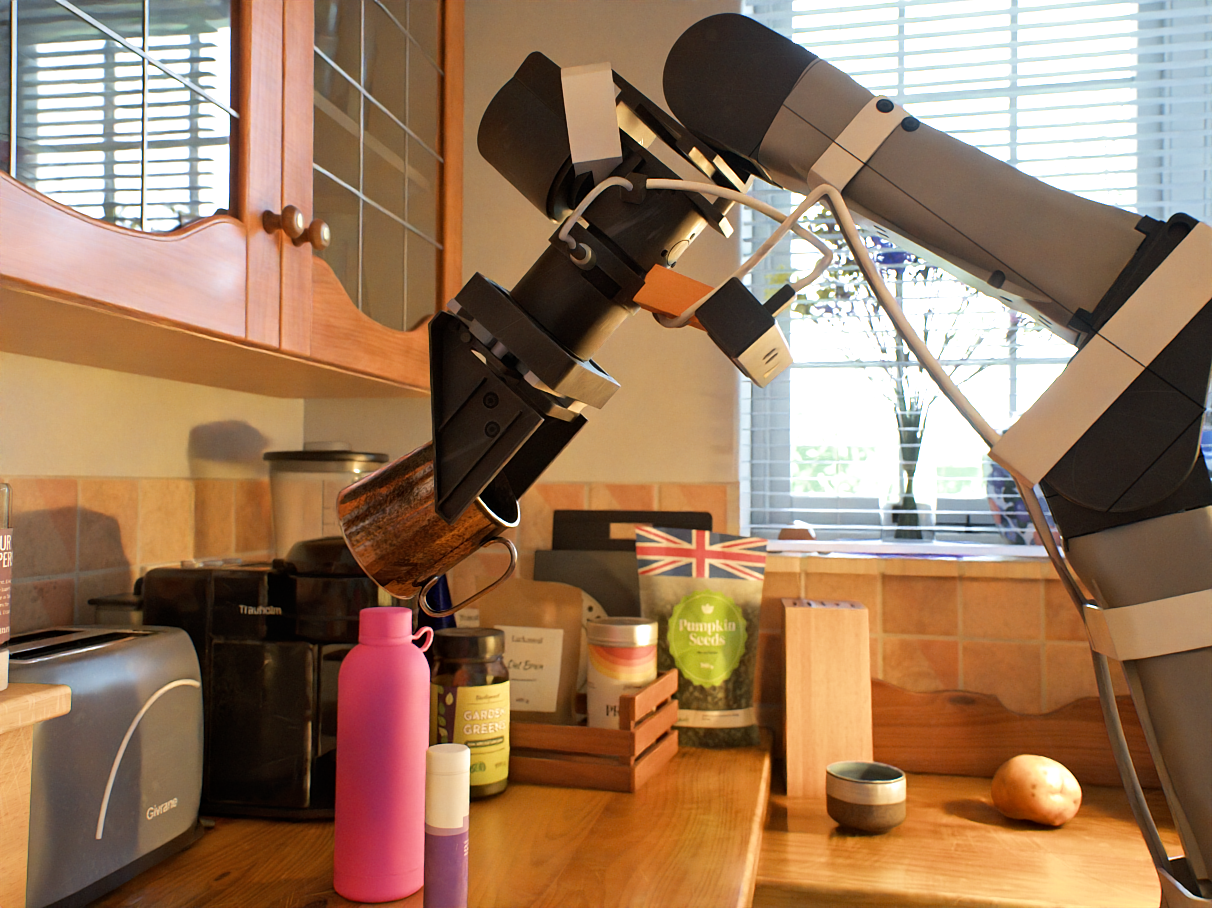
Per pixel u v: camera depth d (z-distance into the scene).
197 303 0.855
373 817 0.828
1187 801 0.451
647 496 1.494
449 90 1.442
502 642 1.125
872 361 1.704
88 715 0.807
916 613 1.418
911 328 0.475
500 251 1.555
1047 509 1.423
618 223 0.544
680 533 1.349
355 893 0.828
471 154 1.569
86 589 1.128
